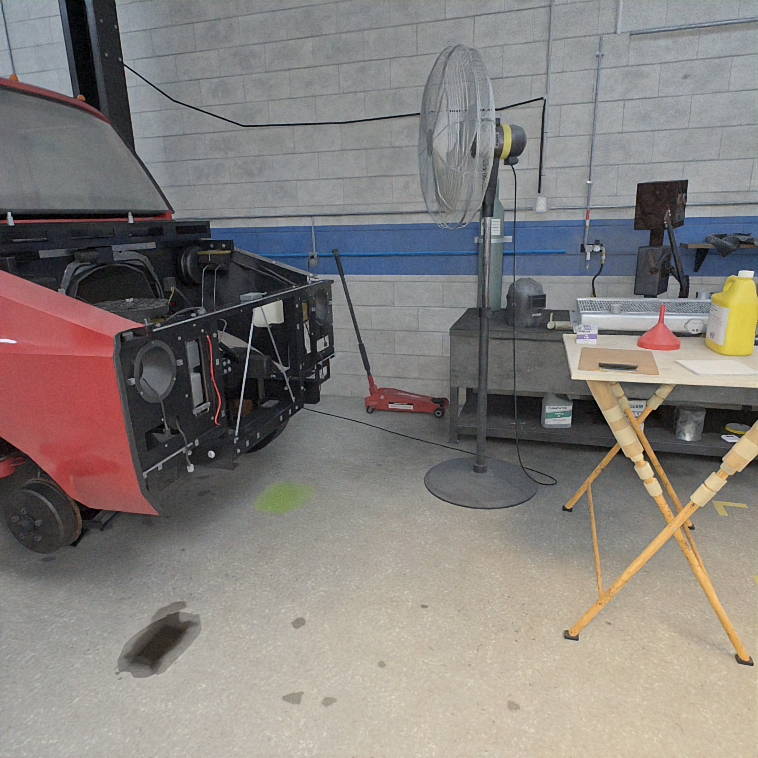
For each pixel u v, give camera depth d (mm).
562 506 3004
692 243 3793
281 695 1874
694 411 3493
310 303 3135
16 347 1760
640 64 3687
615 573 2460
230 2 4355
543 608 2254
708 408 4081
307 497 3203
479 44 3931
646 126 3772
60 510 2215
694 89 3639
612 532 2775
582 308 2392
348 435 4101
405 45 4072
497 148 2763
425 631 2146
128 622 2236
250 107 4536
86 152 4275
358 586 2418
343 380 4966
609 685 1880
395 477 3421
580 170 3961
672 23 3578
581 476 3371
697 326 2084
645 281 3470
